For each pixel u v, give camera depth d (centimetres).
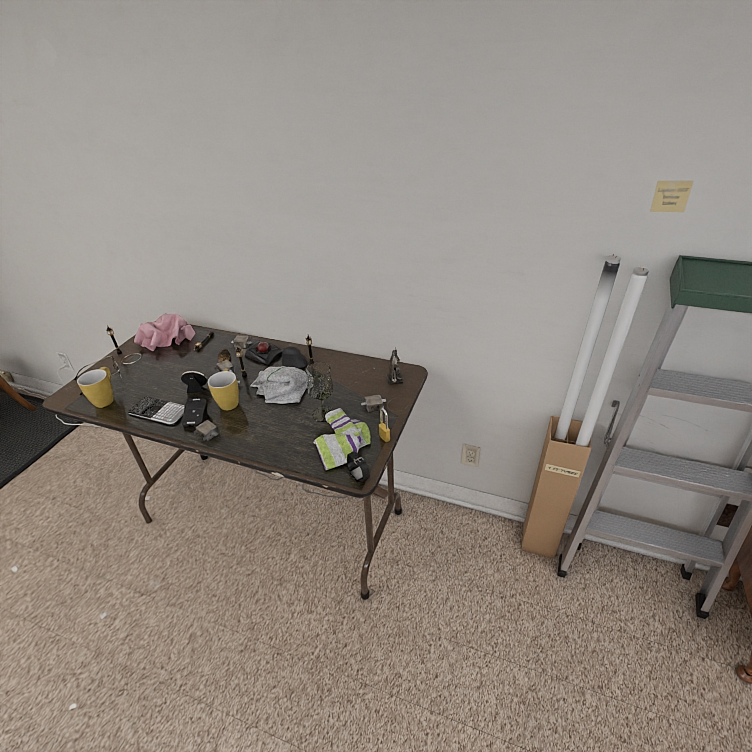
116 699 156.2
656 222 123.5
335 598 180.5
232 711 152.2
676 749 139.9
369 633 169.7
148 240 189.8
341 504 215.3
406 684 156.3
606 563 187.4
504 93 119.0
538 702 150.8
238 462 138.2
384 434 140.1
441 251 148.9
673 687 152.6
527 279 144.4
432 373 178.0
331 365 173.9
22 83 168.0
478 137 126.8
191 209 173.6
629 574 183.4
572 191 126.3
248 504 217.4
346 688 156.1
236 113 146.6
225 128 150.7
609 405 159.3
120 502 221.3
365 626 171.7
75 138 173.6
